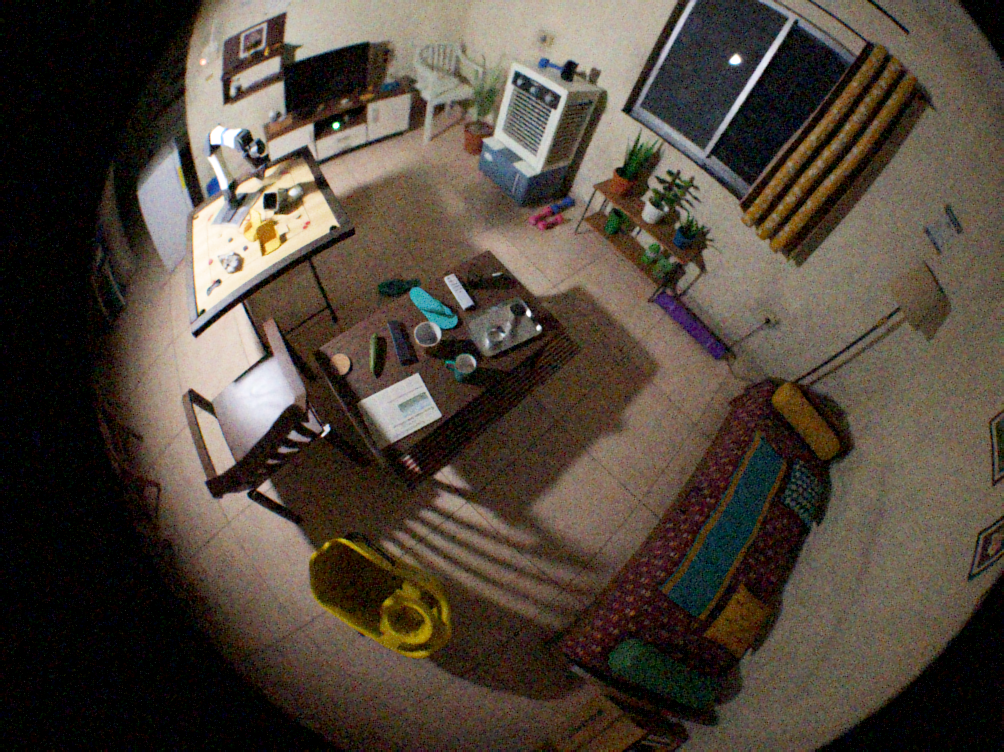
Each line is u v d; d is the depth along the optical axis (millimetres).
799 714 294
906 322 1402
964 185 792
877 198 1268
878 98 897
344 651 683
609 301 2298
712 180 1913
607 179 2290
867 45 831
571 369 1935
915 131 907
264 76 1229
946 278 1099
